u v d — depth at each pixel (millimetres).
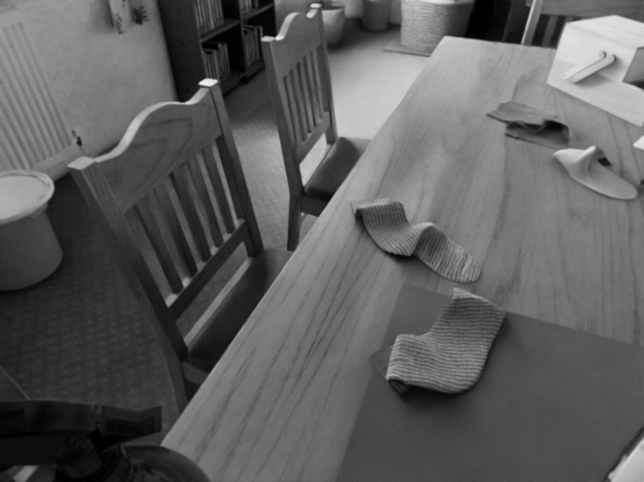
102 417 200
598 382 511
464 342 544
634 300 610
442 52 1345
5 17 1655
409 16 3433
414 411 481
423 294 607
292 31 1191
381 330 565
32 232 1546
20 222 1482
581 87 1092
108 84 2280
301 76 1293
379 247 683
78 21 2046
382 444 454
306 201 1353
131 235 745
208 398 493
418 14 3364
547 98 1103
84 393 1315
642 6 1527
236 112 2716
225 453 448
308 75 1337
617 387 507
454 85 1159
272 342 549
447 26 3372
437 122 1000
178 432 464
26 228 1520
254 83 3052
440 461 442
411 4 3368
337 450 452
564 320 582
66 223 1898
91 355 1413
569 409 486
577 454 450
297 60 1238
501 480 430
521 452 450
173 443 455
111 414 203
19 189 1552
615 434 466
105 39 2199
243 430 466
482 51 1355
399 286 623
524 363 528
